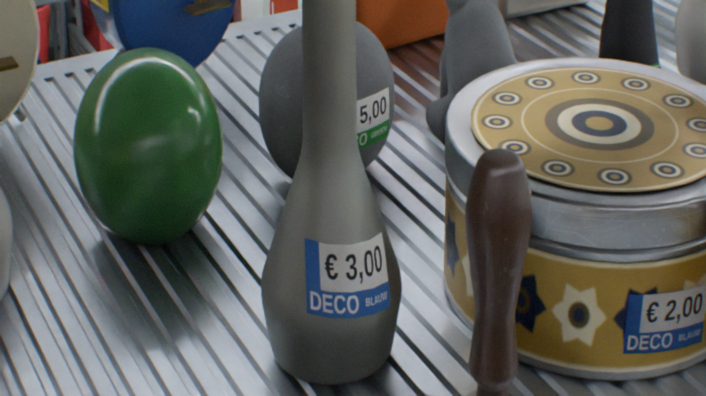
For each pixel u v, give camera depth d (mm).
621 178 540
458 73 725
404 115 776
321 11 505
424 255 636
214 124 632
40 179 707
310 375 540
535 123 586
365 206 533
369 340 536
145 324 584
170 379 548
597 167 548
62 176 712
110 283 613
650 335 539
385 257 541
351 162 529
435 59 847
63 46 2553
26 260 634
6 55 702
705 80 802
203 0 767
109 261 635
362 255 530
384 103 681
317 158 526
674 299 537
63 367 556
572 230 526
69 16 2576
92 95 620
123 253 637
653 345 541
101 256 634
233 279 616
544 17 913
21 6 698
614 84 623
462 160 560
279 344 544
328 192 526
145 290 608
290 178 706
